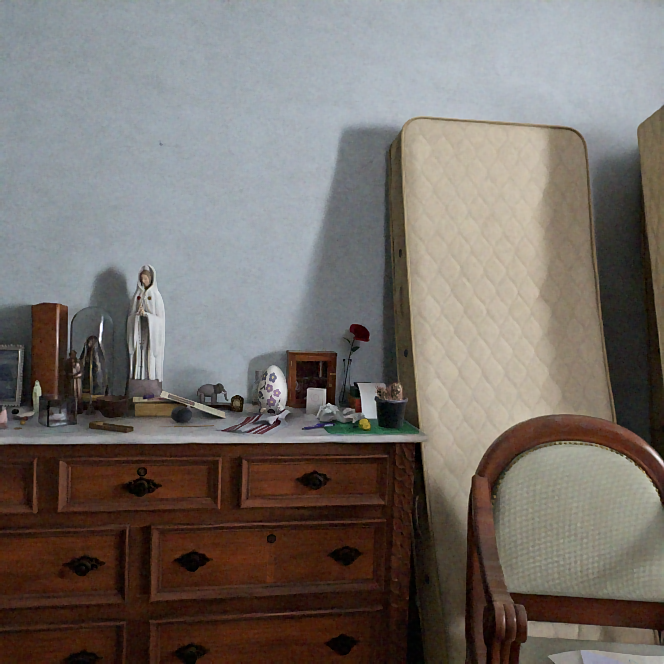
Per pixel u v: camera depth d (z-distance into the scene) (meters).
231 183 2.084
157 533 1.588
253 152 2.092
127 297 2.042
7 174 1.962
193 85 2.049
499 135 2.047
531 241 2.016
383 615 1.714
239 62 2.071
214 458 1.593
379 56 2.153
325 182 2.139
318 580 1.676
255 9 2.073
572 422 1.471
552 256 2.022
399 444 1.690
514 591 1.413
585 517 1.411
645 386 2.389
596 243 2.327
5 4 1.940
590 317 2.012
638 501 1.411
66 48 1.976
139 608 1.599
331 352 2.067
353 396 1.970
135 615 1.598
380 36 2.150
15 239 1.975
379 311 2.193
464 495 1.760
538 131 2.083
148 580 1.600
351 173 2.154
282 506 1.629
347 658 1.700
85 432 1.563
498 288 1.965
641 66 2.328
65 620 1.568
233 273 2.098
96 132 2.003
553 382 1.932
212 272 2.086
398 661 1.716
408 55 2.171
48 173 1.983
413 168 1.980
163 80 2.032
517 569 1.409
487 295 1.951
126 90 2.013
